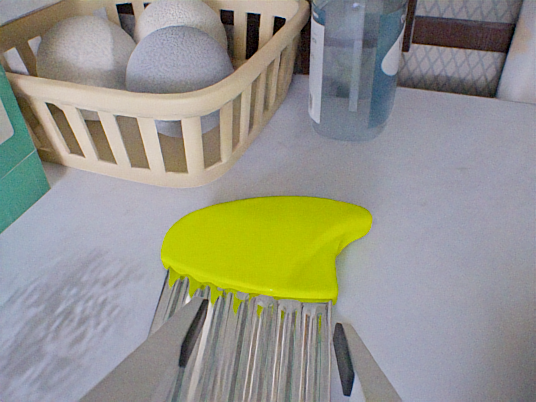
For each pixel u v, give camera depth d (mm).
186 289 221
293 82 420
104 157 323
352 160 320
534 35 369
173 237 238
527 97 410
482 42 414
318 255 228
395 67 315
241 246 229
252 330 205
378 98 314
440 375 196
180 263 227
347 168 313
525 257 247
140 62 294
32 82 261
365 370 122
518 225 266
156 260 250
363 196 289
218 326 208
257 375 193
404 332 212
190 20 350
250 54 449
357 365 124
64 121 364
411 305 224
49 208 286
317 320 210
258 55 284
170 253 232
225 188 298
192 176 289
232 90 257
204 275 222
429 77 462
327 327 205
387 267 243
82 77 313
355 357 129
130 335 214
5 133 259
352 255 250
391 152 327
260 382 190
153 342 117
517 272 239
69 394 192
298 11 348
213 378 190
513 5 398
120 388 95
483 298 226
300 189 296
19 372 200
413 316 219
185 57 290
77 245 260
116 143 279
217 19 370
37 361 204
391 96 328
